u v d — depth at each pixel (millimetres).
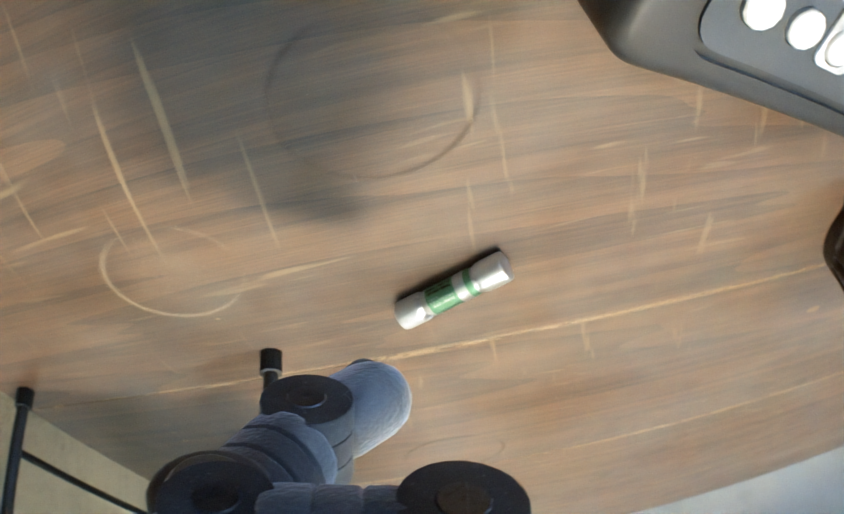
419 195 211
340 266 240
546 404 385
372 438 154
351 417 145
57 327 254
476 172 205
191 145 180
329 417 139
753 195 229
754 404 469
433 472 101
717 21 124
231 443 128
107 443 379
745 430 538
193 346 279
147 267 226
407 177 203
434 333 291
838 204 240
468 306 274
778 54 132
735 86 141
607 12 127
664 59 133
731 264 272
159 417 345
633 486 649
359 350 297
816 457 813
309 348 291
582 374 353
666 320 310
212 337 274
